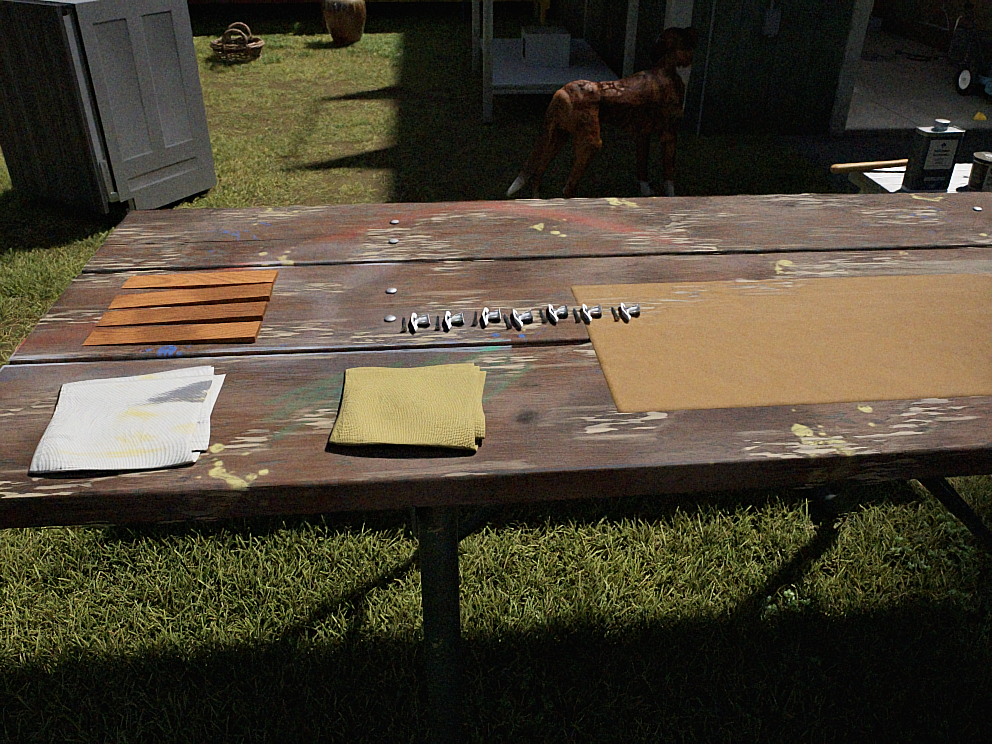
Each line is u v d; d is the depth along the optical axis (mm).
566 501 1877
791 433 876
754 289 1090
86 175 3110
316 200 3557
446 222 1285
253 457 770
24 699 1379
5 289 2789
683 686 1451
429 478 751
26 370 898
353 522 1771
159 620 1534
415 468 758
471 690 1399
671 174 3459
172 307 1030
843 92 4372
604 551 1694
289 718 1345
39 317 2606
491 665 1454
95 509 731
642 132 3331
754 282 1108
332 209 1330
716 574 1653
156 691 1372
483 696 1362
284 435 800
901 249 1228
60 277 2833
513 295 1067
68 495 723
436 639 909
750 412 842
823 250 1217
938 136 2128
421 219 1295
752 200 1387
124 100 3099
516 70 4779
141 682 1408
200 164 3496
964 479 1956
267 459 767
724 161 3960
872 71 6032
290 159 4057
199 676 1458
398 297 1059
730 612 1598
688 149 4143
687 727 1350
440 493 758
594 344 959
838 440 801
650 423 823
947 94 5430
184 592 1572
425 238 1229
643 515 1821
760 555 1706
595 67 4878
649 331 987
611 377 897
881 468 794
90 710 1324
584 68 4849
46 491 724
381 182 3768
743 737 1324
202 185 3536
